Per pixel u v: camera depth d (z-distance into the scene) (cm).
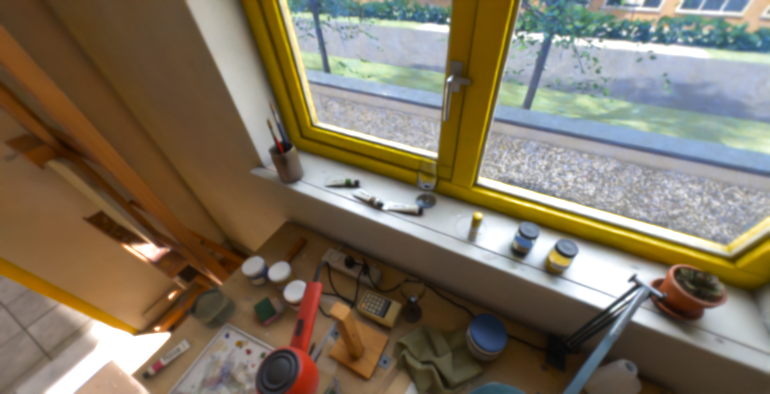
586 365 34.9
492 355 74.7
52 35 101.0
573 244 63.3
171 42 78.6
